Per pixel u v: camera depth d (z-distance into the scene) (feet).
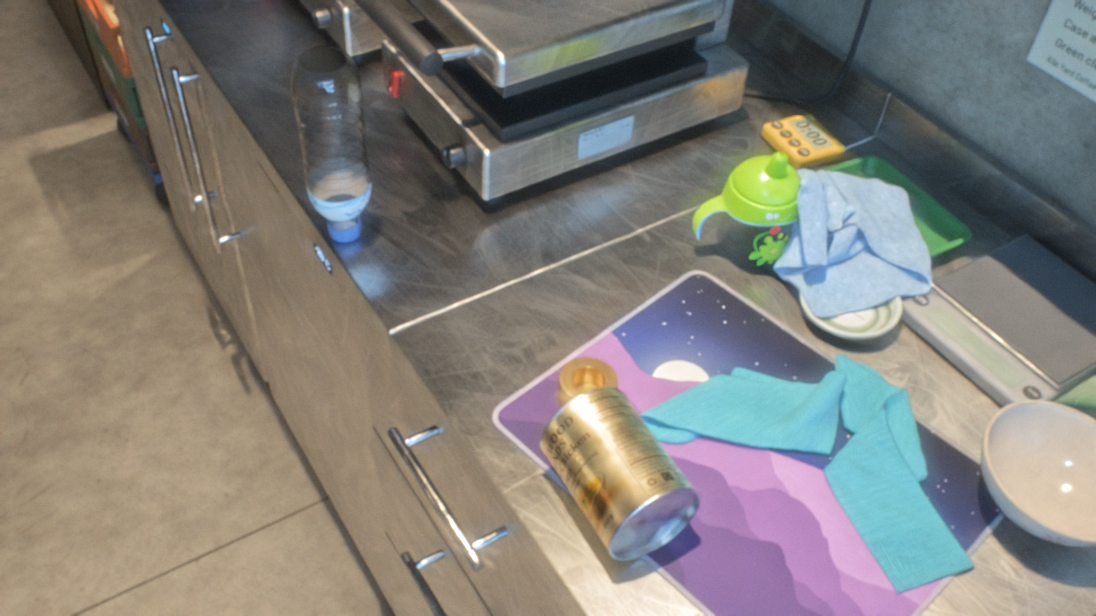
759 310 3.270
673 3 3.397
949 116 3.689
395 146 3.789
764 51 4.339
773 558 2.646
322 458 5.679
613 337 3.159
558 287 3.313
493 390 3.003
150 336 6.984
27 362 6.777
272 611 5.634
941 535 2.708
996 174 3.548
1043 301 3.239
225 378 6.759
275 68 4.106
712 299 3.295
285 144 3.767
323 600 5.693
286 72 4.090
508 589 3.157
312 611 5.644
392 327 3.158
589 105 3.504
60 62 9.199
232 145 4.679
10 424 6.423
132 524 5.970
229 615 5.606
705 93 3.763
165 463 6.274
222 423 6.504
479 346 3.120
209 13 4.371
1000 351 3.111
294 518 6.047
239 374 6.788
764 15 4.259
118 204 7.907
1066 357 3.075
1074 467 2.807
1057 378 3.014
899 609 2.561
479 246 3.432
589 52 3.304
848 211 3.348
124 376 6.732
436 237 3.453
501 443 2.871
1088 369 3.054
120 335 6.978
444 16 3.328
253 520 6.025
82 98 8.838
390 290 3.269
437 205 3.568
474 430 2.898
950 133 3.670
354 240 3.424
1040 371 3.039
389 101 3.985
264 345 6.000
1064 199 3.406
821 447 2.875
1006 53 3.395
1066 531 2.694
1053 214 3.410
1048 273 3.331
